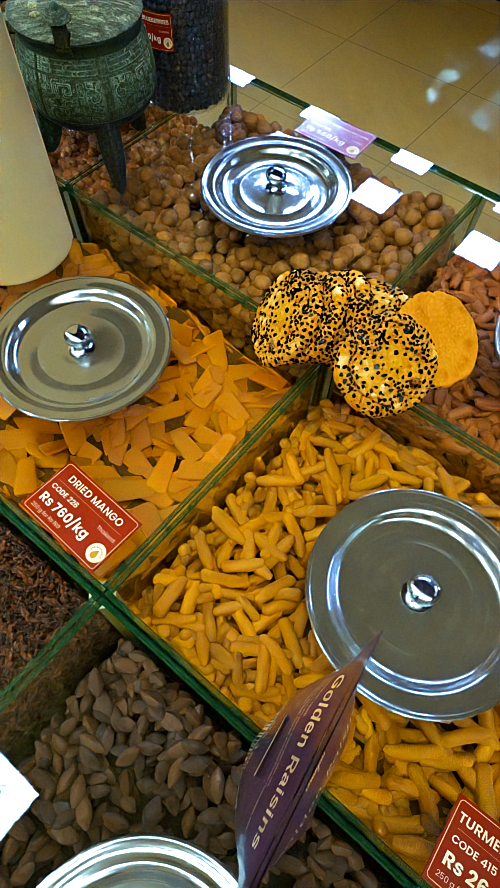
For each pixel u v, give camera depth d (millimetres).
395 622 470
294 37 2566
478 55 2511
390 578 488
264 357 564
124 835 392
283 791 263
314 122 779
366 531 508
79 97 604
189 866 385
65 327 615
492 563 491
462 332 573
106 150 660
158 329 604
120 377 586
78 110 615
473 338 577
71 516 502
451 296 572
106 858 386
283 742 297
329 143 758
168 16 679
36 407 555
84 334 576
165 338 598
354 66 2464
